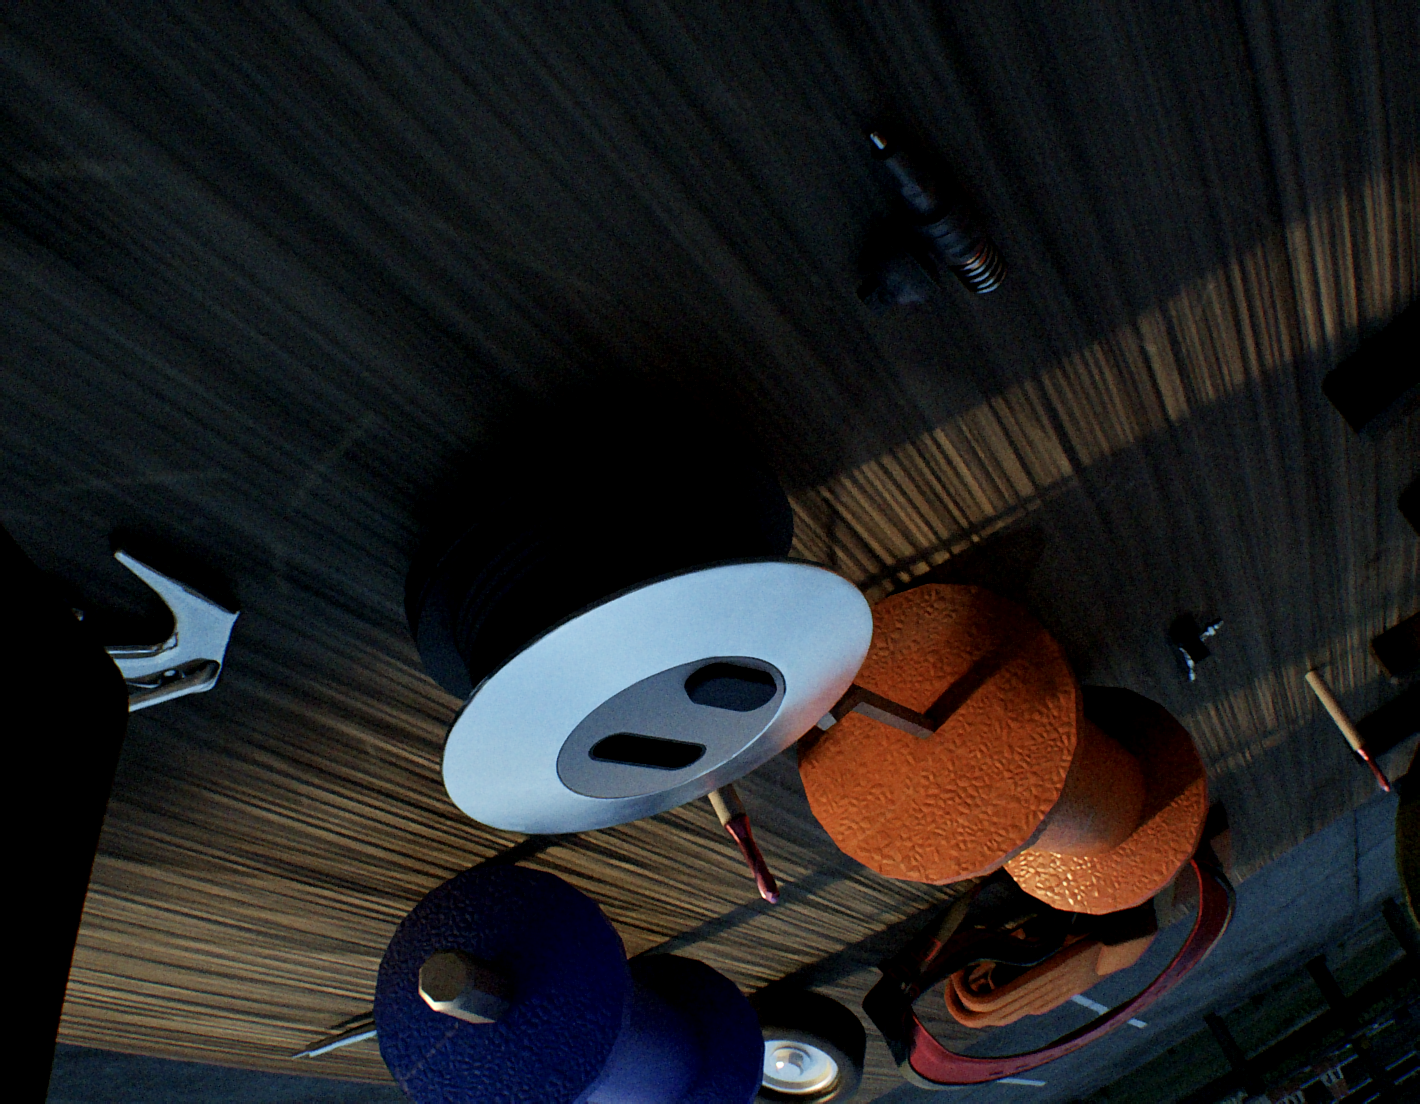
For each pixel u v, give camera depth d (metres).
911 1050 0.597
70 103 0.169
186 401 0.218
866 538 0.337
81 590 0.241
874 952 0.624
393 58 0.185
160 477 0.228
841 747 0.355
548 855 0.404
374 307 0.220
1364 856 6.525
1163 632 0.465
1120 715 0.448
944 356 0.292
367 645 0.289
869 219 0.250
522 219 0.218
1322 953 8.981
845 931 0.580
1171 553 0.417
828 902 0.540
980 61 0.229
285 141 0.188
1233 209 0.291
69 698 0.089
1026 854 0.452
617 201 0.223
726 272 0.246
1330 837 5.669
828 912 0.550
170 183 0.185
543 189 0.215
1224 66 0.253
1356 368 0.365
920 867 0.338
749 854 0.327
